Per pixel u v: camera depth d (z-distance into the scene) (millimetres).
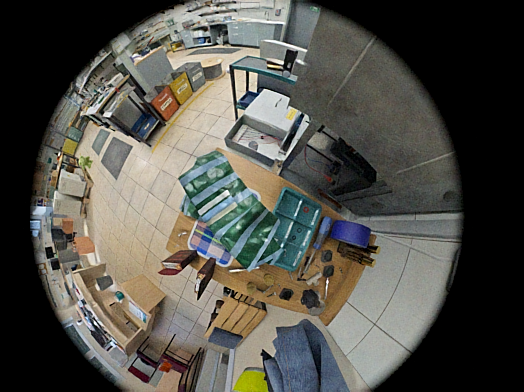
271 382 109
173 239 322
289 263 315
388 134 85
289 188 302
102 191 1139
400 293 96
